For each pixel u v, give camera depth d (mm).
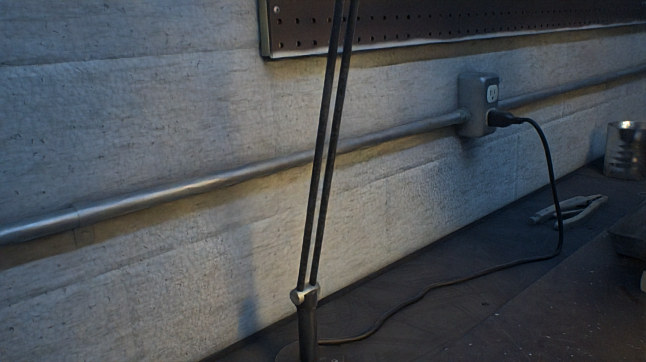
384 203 801
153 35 510
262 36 590
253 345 648
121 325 538
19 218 456
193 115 554
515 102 982
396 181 810
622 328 641
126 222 523
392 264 827
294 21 598
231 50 574
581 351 601
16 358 473
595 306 692
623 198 1096
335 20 443
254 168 594
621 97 1433
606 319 661
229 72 575
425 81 818
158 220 547
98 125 488
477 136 876
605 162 1253
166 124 534
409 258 857
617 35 1332
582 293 726
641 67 1440
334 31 447
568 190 1162
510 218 1017
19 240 440
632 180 1206
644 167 1198
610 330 638
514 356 598
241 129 598
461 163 929
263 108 614
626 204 1061
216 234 601
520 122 840
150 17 505
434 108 846
